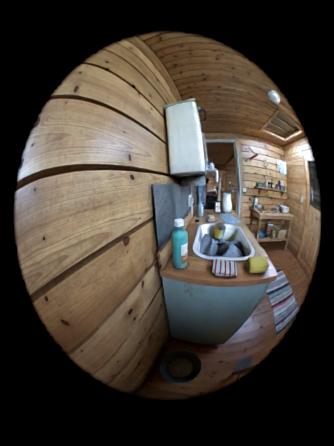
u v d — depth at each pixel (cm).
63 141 6.6
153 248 35.5
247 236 47.2
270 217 114.2
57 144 5.6
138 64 13.3
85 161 12.0
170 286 37.8
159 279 39.9
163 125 39.8
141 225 30.2
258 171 140.9
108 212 18.2
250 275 23.5
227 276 27.2
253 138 125.6
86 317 9.3
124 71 10.7
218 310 30.8
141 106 23.4
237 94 47.0
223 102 72.4
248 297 23.9
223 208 98.8
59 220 8.3
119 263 20.6
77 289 9.7
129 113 19.6
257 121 73.6
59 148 6.3
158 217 34.6
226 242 53.1
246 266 28.0
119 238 22.2
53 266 6.2
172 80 52.0
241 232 52.7
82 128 9.4
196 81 50.3
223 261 32.2
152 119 30.7
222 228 60.6
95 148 13.4
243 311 25.5
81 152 10.8
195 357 28.7
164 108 39.8
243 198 171.2
